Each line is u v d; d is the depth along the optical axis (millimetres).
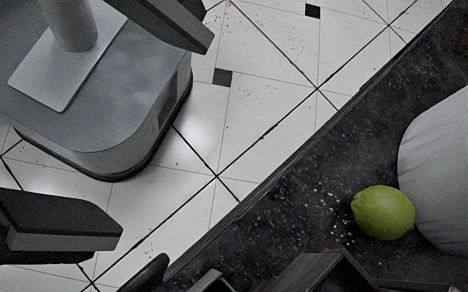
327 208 404
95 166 845
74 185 968
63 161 959
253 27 1215
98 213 113
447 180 341
